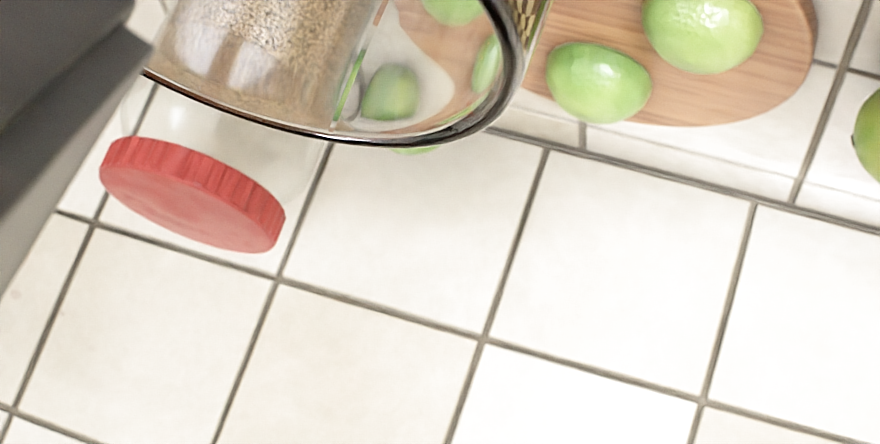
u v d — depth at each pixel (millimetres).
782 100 482
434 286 600
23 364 608
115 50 53
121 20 58
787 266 583
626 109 500
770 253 586
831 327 568
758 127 534
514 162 621
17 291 625
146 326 609
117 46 54
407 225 615
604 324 582
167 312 611
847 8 429
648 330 579
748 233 596
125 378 599
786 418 554
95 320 613
